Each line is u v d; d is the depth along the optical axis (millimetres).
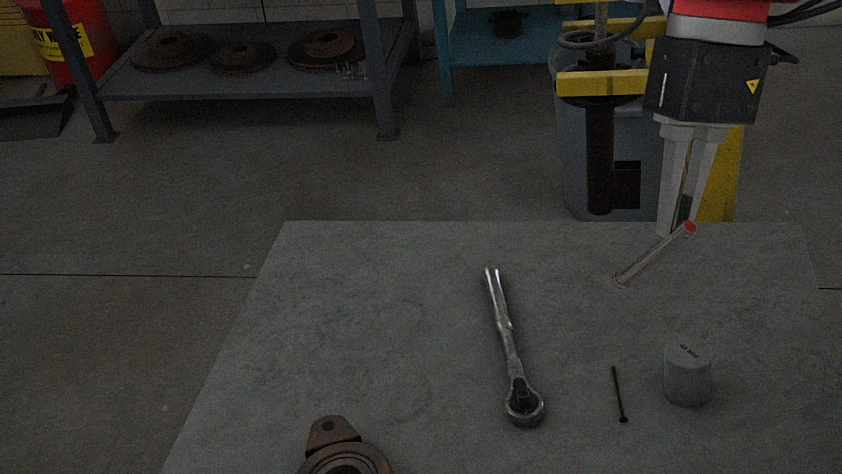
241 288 2641
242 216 2947
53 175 3307
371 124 3341
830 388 962
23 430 2291
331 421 947
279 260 1258
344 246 1266
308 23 3690
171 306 2613
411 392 1025
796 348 1012
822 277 2385
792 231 1175
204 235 2885
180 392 2325
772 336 1031
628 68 1601
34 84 3960
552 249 1204
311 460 909
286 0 3813
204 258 2784
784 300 1075
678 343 955
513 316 1107
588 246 1200
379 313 1142
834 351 1003
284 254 1268
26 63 3977
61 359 2488
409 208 2869
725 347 1025
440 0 3116
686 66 623
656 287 1119
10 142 3550
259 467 966
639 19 1470
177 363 2415
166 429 2229
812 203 2640
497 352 1060
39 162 3396
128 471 2138
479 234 1251
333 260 1243
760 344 1023
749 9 611
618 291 1121
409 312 1136
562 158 2637
